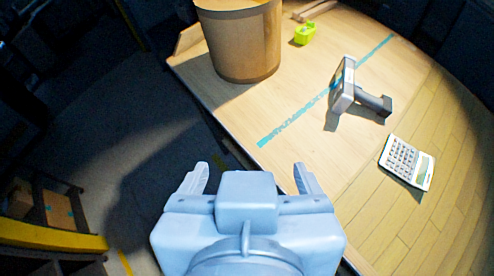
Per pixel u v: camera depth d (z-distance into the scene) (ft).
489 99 3.803
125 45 7.809
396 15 4.923
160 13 6.503
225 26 1.372
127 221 4.211
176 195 0.452
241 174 0.399
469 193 1.058
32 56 7.662
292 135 1.610
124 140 5.325
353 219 1.230
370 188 1.306
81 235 3.326
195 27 2.179
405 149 1.347
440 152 1.297
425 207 1.135
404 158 1.312
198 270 0.240
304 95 1.776
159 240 0.320
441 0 4.113
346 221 1.234
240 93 1.883
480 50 2.967
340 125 1.587
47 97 7.362
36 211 2.833
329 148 1.511
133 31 6.309
